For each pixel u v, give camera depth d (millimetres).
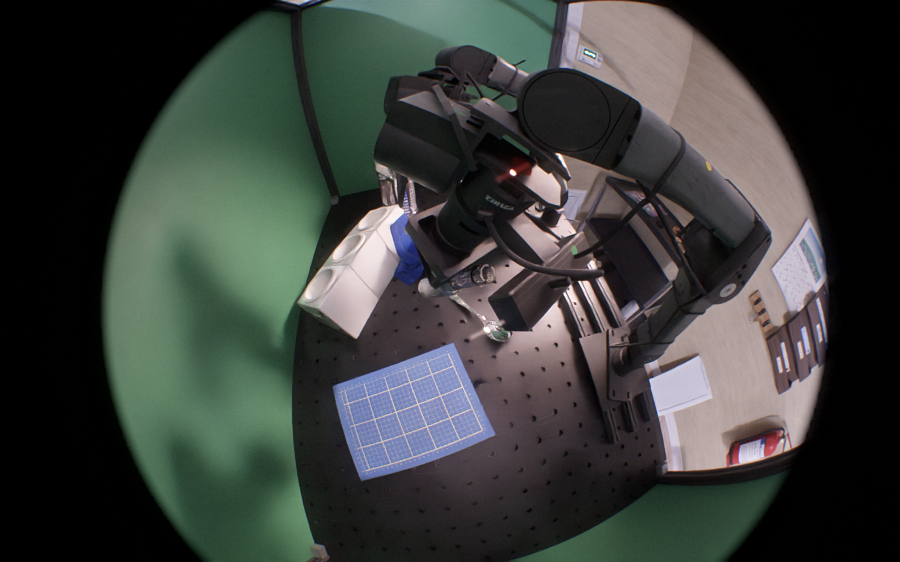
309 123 455
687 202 96
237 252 271
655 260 1146
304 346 469
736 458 312
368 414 406
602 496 318
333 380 439
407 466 360
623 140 86
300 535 202
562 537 274
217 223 203
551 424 414
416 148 115
